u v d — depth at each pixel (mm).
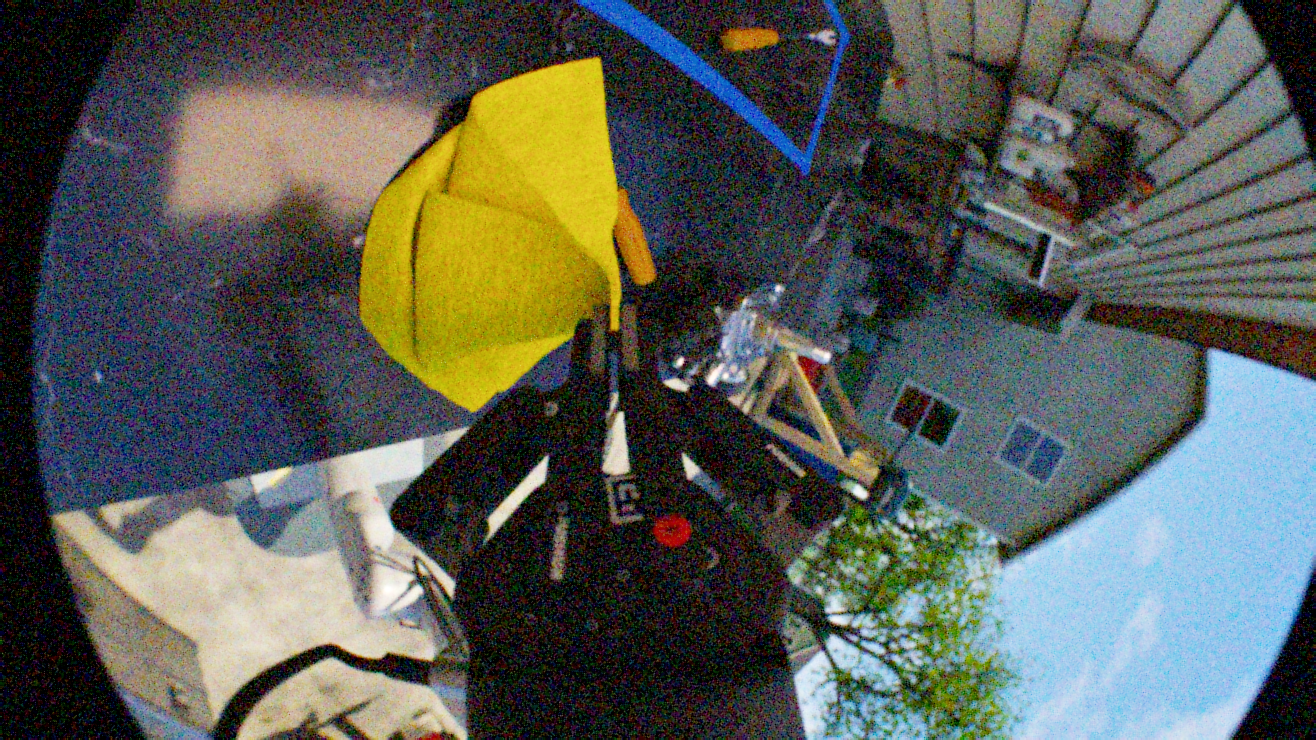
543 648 68
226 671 379
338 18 82
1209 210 465
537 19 159
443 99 148
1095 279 2206
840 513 100
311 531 479
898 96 1402
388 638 1016
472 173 153
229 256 91
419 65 128
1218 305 793
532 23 159
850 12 401
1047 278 3271
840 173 602
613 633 73
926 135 1678
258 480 368
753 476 111
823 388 5213
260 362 120
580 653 68
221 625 408
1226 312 749
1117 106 477
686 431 126
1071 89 636
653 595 81
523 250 151
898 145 1757
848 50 444
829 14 366
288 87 82
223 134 66
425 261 155
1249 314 534
